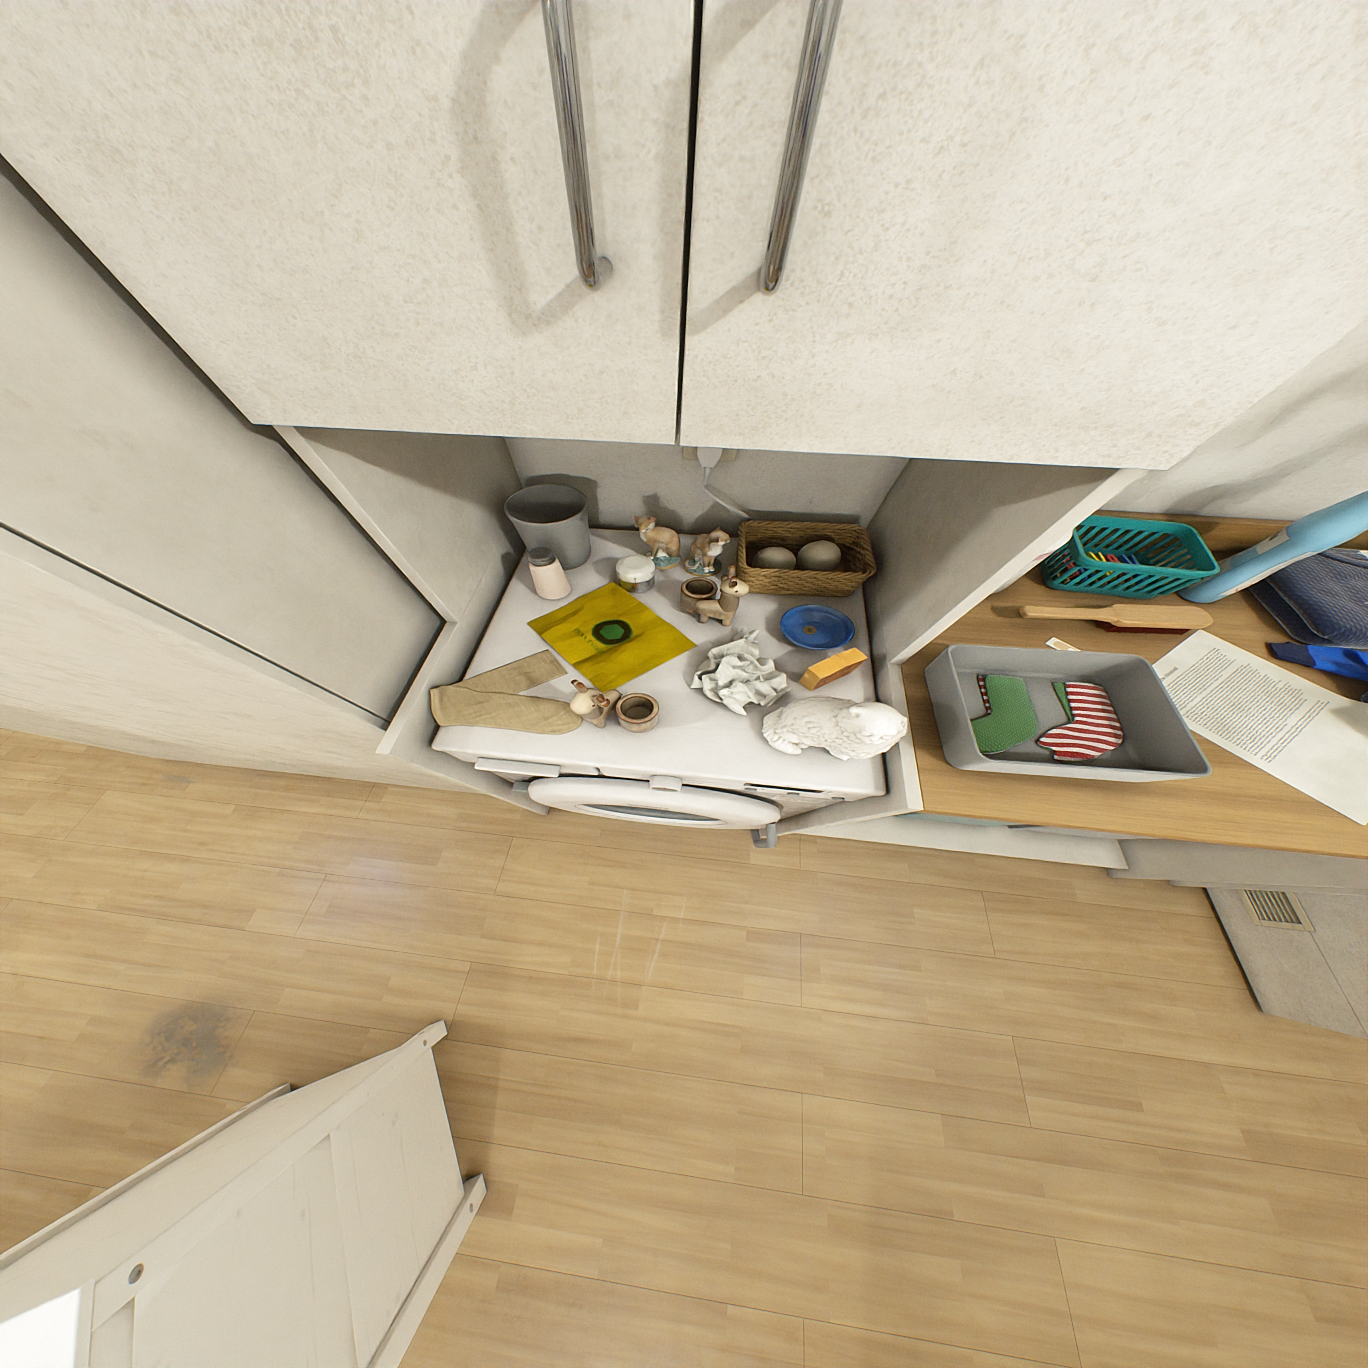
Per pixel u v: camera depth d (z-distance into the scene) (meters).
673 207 0.207
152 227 0.236
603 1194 0.926
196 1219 0.498
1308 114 0.165
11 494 0.251
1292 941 1.039
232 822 1.357
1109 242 0.202
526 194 0.208
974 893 1.227
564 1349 0.821
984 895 1.224
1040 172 0.185
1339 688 0.613
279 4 0.167
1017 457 0.305
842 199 0.199
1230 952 1.145
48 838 1.337
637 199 0.206
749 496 0.783
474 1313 0.844
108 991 1.127
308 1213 0.615
